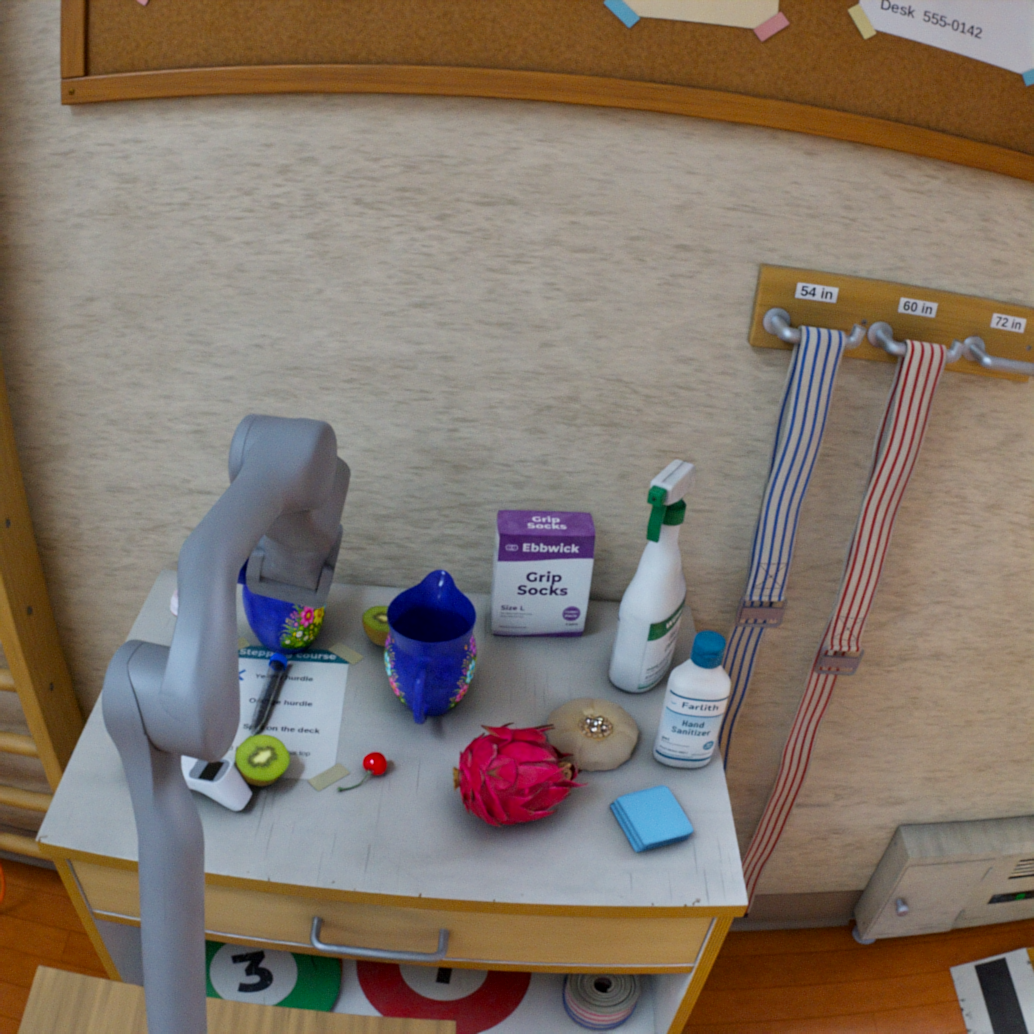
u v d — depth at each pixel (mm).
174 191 991
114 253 1028
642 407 1130
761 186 984
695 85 918
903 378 1021
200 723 525
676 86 912
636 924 886
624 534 1224
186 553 572
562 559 1122
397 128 959
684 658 1164
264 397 1129
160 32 882
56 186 981
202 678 532
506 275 1047
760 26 877
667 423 1141
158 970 555
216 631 548
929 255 1016
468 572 1258
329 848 880
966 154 929
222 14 875
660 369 1104
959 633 1309
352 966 1135
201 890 569
